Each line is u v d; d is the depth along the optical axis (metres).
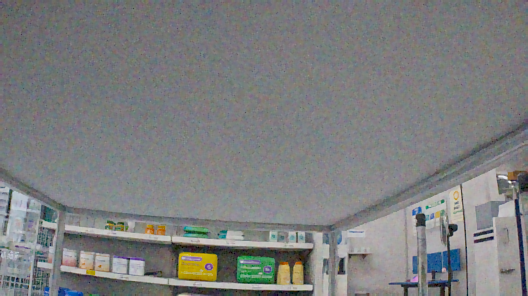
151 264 2.444
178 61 0.429
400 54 0.398
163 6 0.334
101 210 1.546
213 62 0.431
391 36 0.368
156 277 2.271
